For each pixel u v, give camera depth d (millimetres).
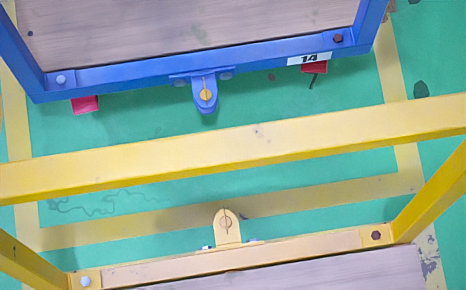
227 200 1666
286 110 1705
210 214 1661
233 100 1710
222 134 792
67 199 1669
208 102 1498
